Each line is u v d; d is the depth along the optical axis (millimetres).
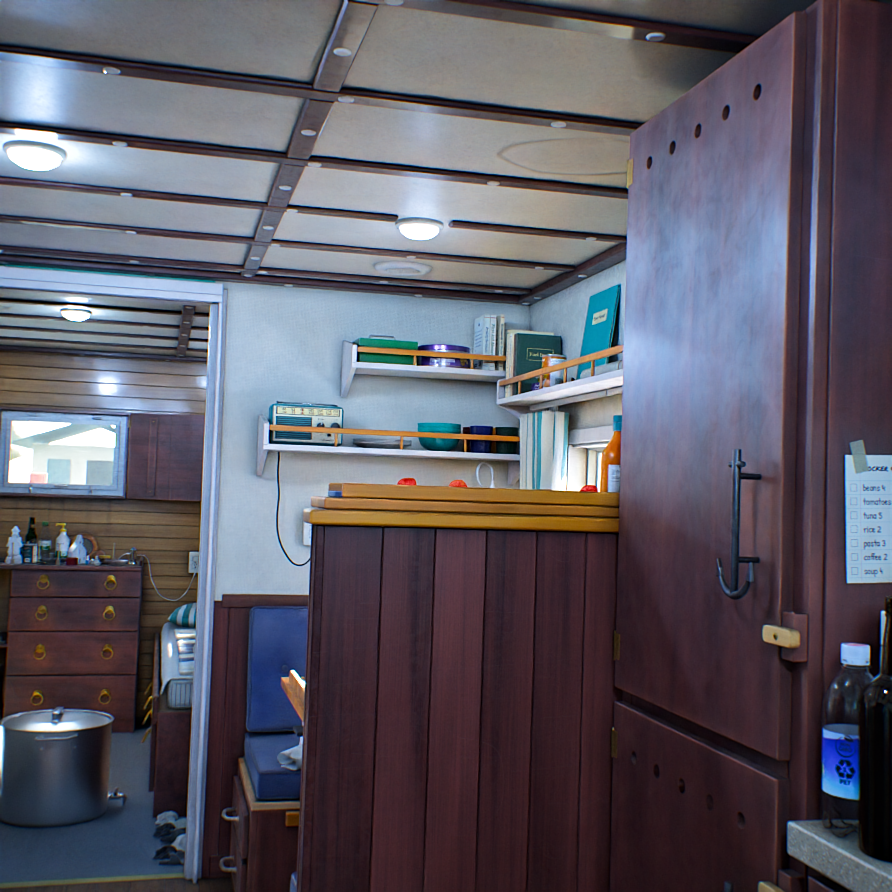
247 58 1890
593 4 1639
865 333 1449
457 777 1909
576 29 1698
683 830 1683
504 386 3793
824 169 1448
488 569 1934
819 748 1419
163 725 4410
